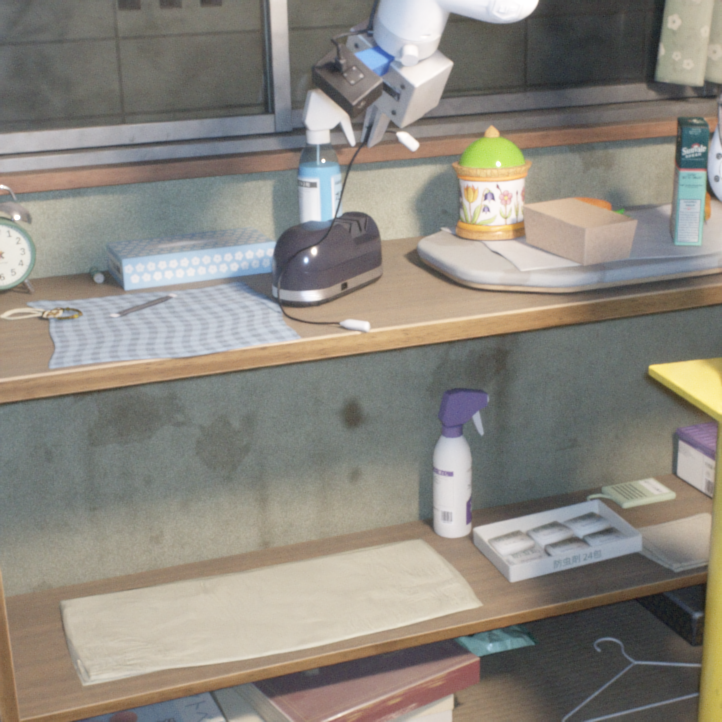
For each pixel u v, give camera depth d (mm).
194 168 1917
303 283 1706
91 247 1949
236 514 2166
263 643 1885
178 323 1669
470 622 1936
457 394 2143
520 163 1906
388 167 2077
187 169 1914
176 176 1911
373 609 1971
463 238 1949
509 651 2262
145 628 1936
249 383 2104
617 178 2230
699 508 2291
